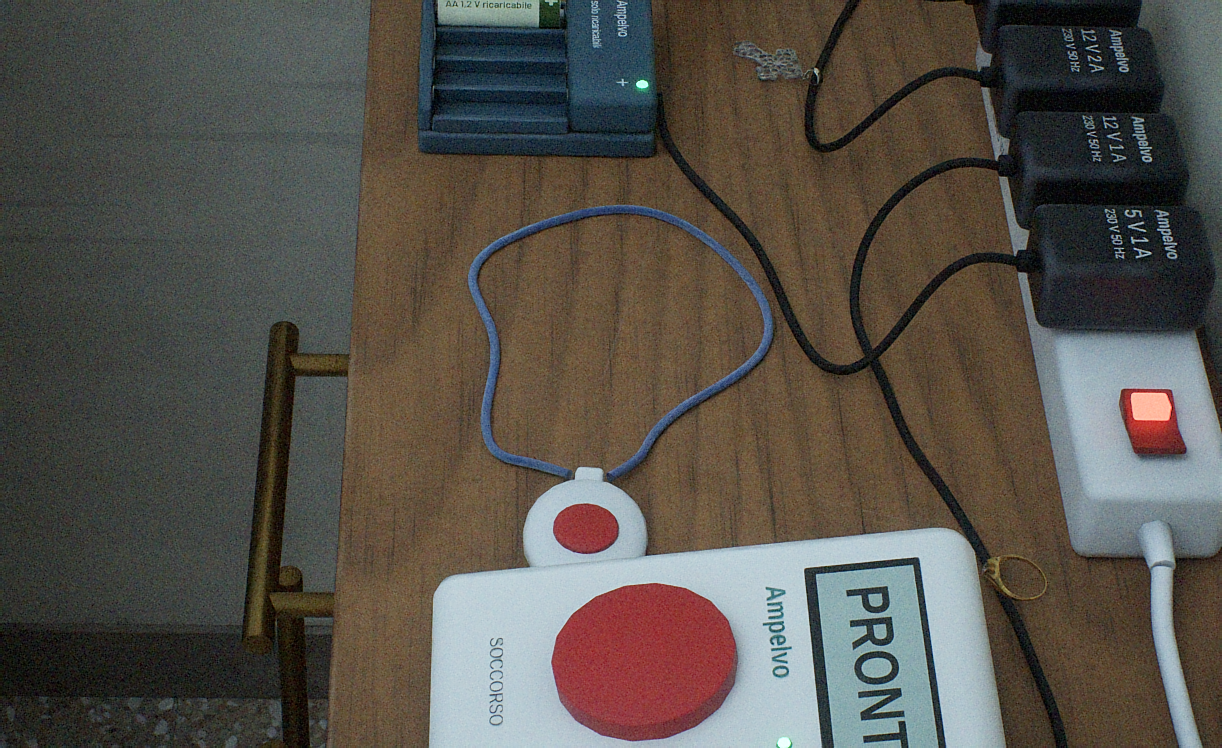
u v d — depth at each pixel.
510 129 1.076
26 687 1.889
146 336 1.678
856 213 1.072
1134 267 0.953
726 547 0.942
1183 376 0.961
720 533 0.947
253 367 1.698
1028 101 1.031
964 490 0.967
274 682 1.892
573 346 1.010
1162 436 0.934
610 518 0.929
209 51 1.531
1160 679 0.909
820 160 1.094
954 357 1.015
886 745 0.811
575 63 1.083
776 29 1.154
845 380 1.004
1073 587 0.936
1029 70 1.030
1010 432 0.989
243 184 1.598
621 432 0.979
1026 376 1.010
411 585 0.923
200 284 1.650
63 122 1.563
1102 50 1.041
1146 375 0.961
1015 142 1.009
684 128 1.104
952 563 0.861
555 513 0.932
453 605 0.871
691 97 1.119
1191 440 0.939
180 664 1.877
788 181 1.084
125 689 1.893
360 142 1.579
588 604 0.854
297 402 1.720
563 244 1.050
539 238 1.052
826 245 1.057
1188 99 1.075
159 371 1.699
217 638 1.859
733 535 0.946
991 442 0.984
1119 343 0.972
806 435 0.983
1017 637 0.917
